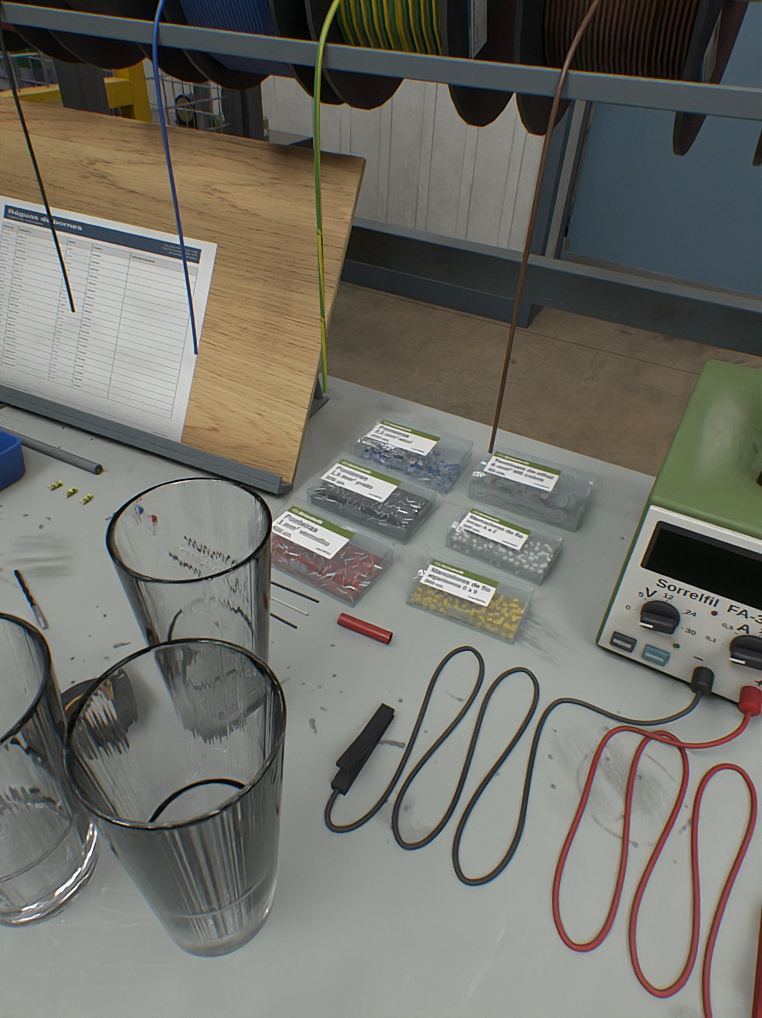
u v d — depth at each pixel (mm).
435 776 461
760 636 460
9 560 604
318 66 411
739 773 473
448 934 389
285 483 683
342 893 403
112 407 750
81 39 621
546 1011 363
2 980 365
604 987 373
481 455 759
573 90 360
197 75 620
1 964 371
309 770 461
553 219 2983
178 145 686
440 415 821
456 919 395
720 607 463
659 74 440
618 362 2885
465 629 562
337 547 588
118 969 370
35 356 780
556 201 2929
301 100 3079
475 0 447
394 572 610
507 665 535
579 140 2894
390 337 2991
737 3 445
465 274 729
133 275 722
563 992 370
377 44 490
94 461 722
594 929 394
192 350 706
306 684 514
